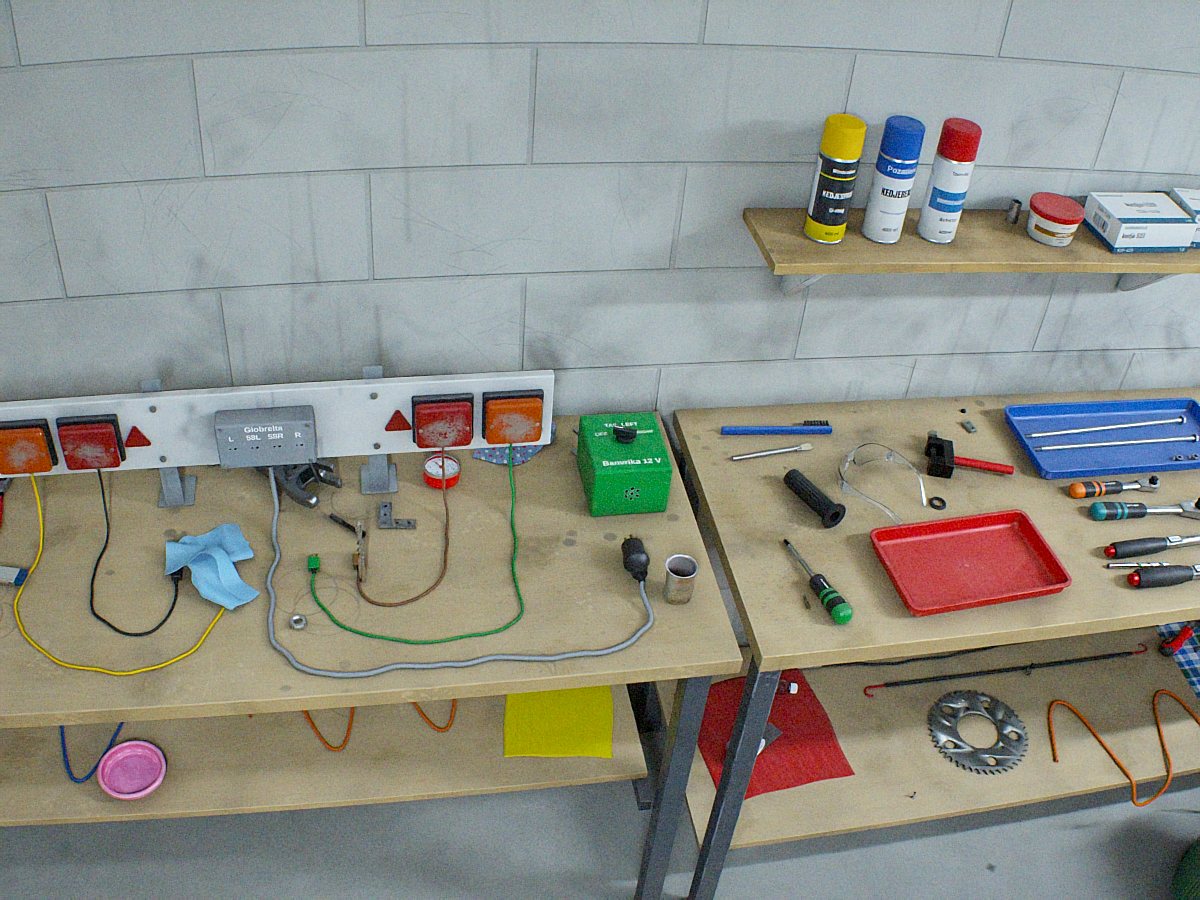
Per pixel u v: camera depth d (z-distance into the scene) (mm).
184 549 1832
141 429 1794
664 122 1819
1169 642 2733
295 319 1944
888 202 1845
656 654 1770
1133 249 1951
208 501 1946
